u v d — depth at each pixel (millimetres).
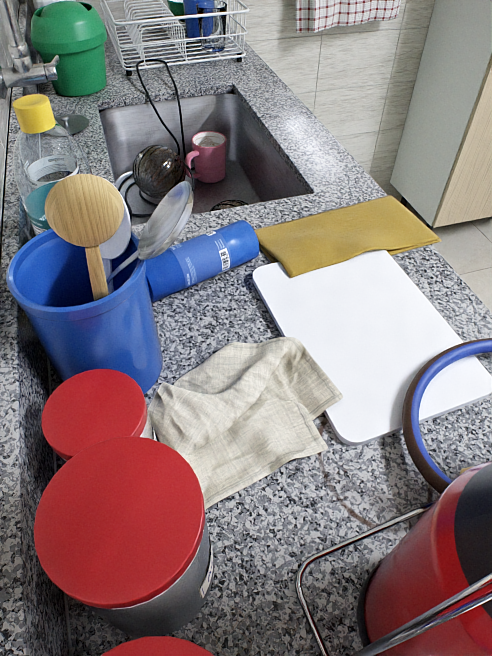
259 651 365
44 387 504
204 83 1077
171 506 292
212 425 457
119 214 305
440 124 1775
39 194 528
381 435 484
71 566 267
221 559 411
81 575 264
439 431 494
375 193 784
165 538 279
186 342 571
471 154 1732
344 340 562
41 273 464
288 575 402
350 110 1868
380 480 459
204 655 240
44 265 464
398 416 496
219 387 513
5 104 749
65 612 377
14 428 381
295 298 605
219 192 1108
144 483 301
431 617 162
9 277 409
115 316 416
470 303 618
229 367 534
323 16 1487
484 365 552
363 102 1858
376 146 2037
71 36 922
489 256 2066
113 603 256
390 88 1847
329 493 451
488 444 484
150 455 314
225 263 619
